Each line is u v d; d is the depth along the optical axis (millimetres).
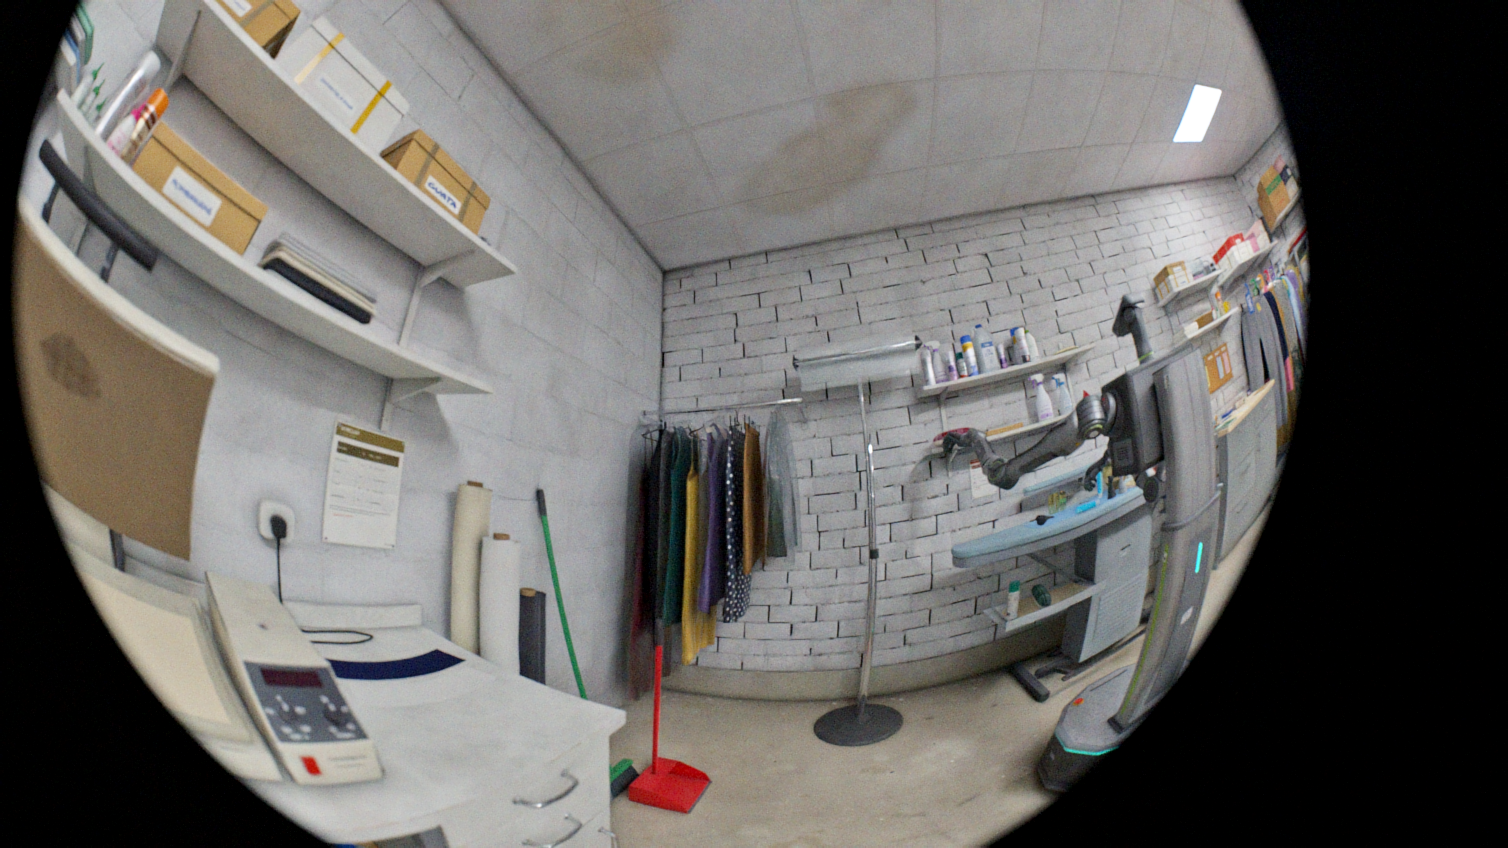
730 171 2004
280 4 399
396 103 736
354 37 805
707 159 1938
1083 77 1023
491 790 171
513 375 1340
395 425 866
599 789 329
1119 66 841
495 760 245
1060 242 1735
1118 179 1477
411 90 1036
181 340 232
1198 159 877
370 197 770
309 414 646
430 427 971
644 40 1369
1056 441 719
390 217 840
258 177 576
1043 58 1052
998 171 1745
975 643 1032
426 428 957
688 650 1259
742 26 1291
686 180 2078
